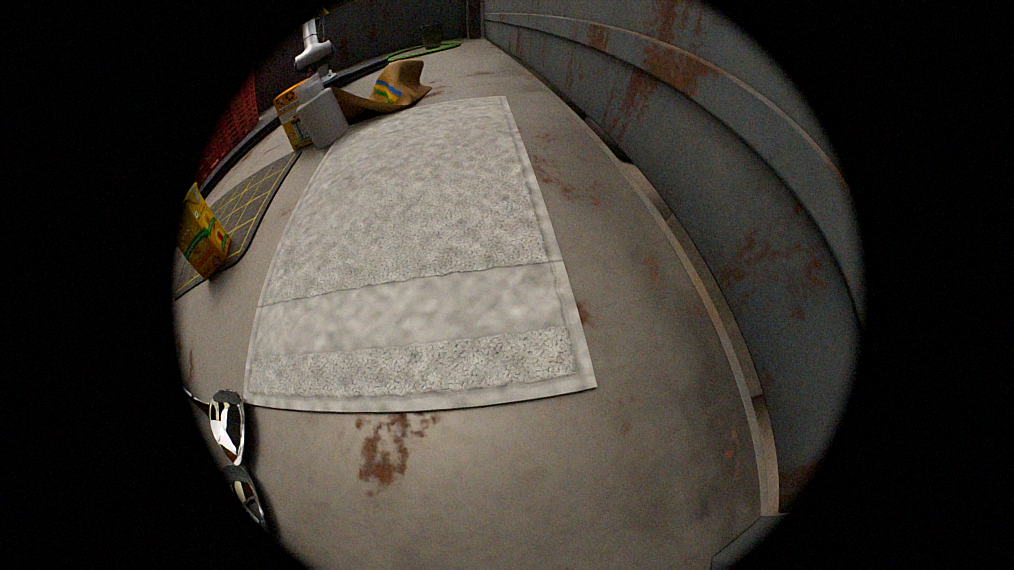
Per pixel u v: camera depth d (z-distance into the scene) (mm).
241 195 226
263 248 173
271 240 178
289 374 118
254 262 165
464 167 208
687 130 140
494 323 140
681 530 84
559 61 285
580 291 155
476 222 175
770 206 96
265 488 78
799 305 86
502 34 514
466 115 267
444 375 125
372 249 164
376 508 91
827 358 64
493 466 108
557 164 219
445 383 123
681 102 133
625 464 107
